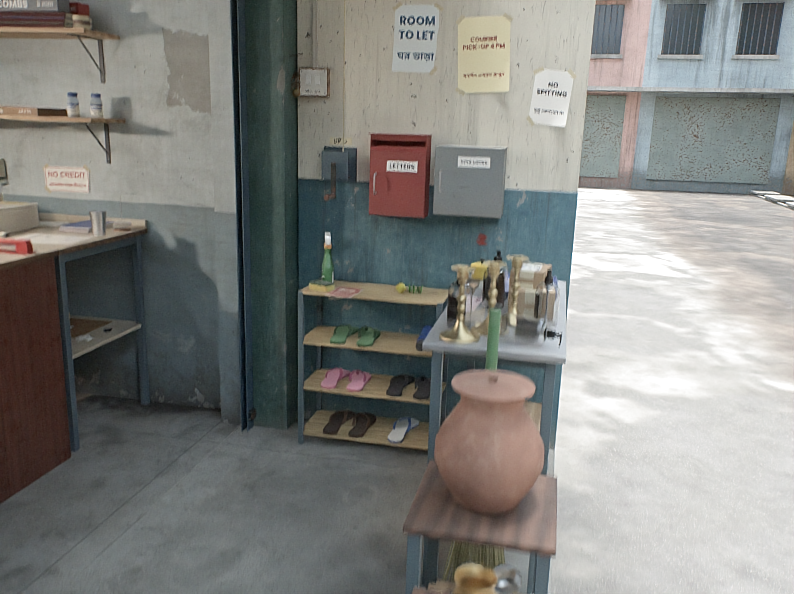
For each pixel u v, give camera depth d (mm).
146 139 3279
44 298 2753
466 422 1620
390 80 2985
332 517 2592
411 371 3260
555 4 2779
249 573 2262
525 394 1601
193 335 3460
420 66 2943
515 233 3012
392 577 2263
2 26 3062
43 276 2738
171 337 3490
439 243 3095
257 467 2946
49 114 3172
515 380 1676
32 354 2715
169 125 3238
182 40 3134
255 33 2915
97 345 3129
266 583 2217
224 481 2826
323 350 3335
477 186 2877
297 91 2988
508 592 1930
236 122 2966
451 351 2003
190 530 2487
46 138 3392
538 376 3132
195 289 3400
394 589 2206
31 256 2654
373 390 3092
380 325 3243
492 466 1572
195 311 3427
